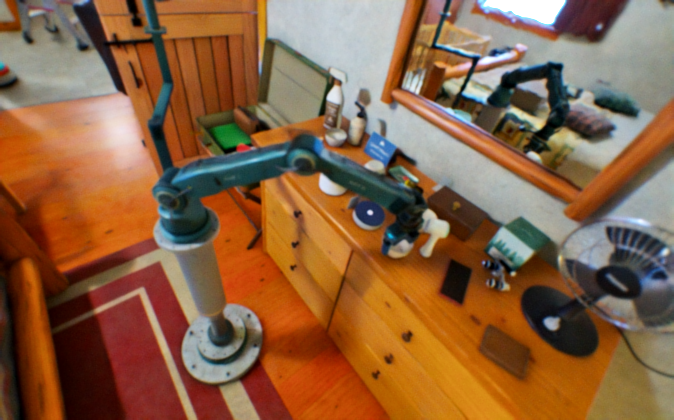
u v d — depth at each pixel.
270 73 1.917
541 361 0.770
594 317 0.888
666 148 0.717
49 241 1.774
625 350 0.948
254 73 2.091
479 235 1.068
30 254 1.356
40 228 1.828
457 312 0.837
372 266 0.939
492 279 0.899
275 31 1.798
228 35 1.840
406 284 0.880
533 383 0.729
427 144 1.245
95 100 2.907
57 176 2.145
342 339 1.398
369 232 1.006
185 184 0.703
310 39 1.577
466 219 1.002
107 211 1.987
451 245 1.015
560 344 0.792
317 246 1.250
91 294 1.584
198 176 0.680
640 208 0.794
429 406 1.010
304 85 1.701
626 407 1.010
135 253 1.790
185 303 1.618
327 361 1.513
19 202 1.842
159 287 1.662
